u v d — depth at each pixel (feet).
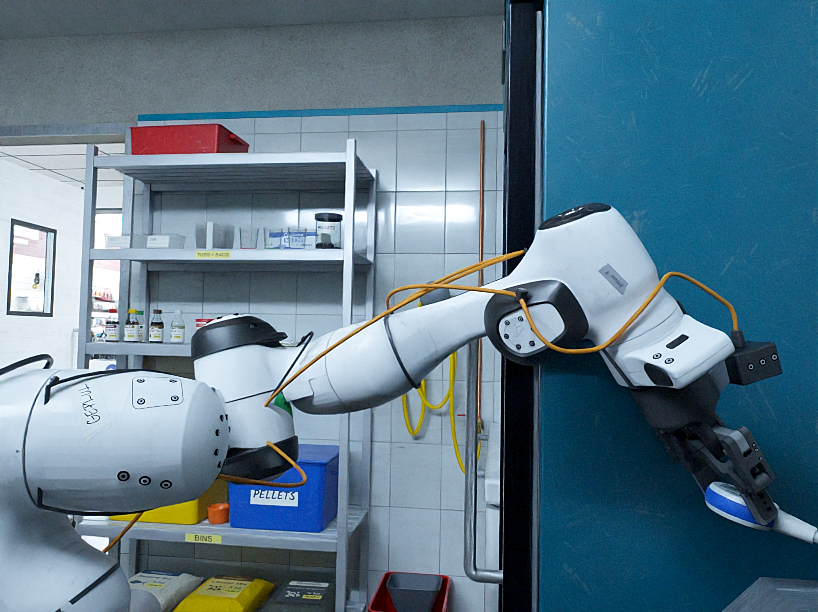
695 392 1.979
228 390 2.532
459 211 8.374
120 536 2.118
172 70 9.049
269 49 8.871
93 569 1.614
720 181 2.736
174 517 7.433
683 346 1.865
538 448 2.819
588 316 2.011
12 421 1.491
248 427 2.531
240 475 2.524
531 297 2.032
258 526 7.297
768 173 2.712
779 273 2.686
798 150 2.701
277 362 2.654
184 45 9.044
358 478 8.372
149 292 8.859
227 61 8.945
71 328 12.384
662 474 2.707
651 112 2.789
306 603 7.350
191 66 9.013
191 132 7.703
